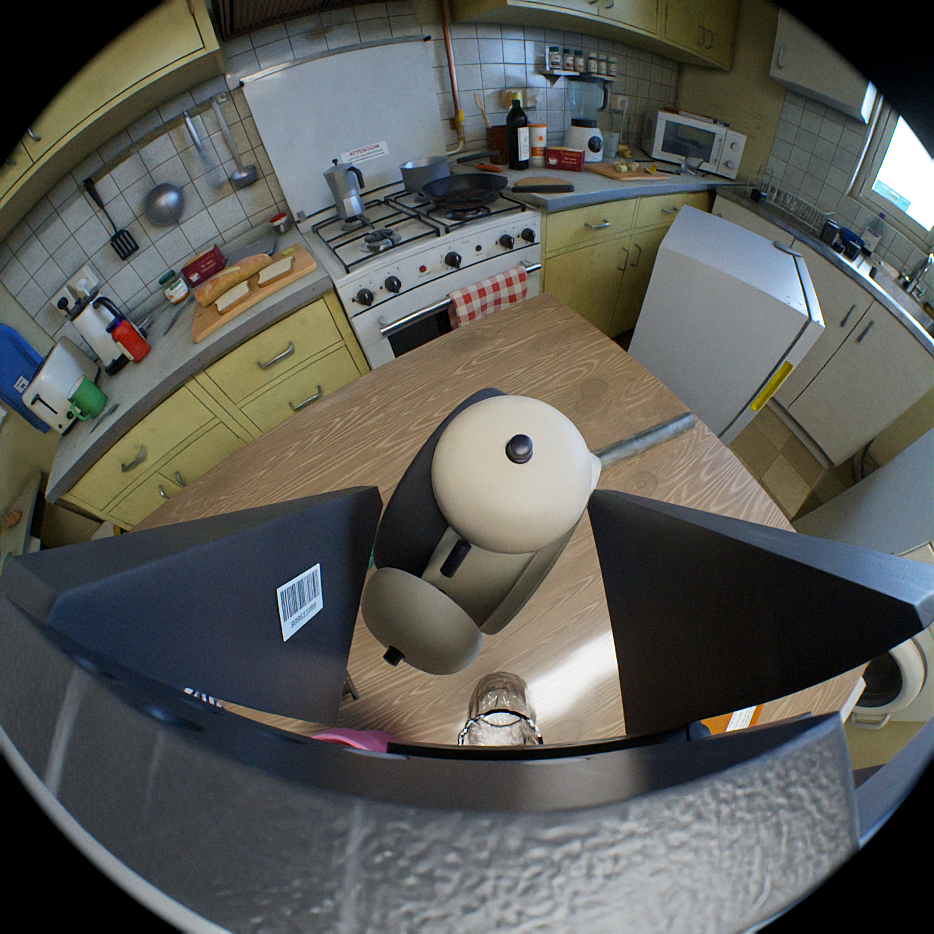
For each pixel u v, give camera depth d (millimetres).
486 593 104
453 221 767
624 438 547
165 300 791
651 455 525
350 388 673
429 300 826
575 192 752
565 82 827
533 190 643
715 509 463
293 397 836
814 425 1064
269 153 632
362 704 384
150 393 530
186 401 637
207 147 535
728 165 893
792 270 575
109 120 221
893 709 250
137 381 562
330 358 817
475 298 812
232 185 677
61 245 405
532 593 99
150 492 721
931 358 419
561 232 872
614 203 858
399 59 560
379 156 812
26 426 606
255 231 832
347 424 625
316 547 65
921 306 499
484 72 717
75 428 542
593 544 467
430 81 659
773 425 1280
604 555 92
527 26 575
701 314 679
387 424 614
